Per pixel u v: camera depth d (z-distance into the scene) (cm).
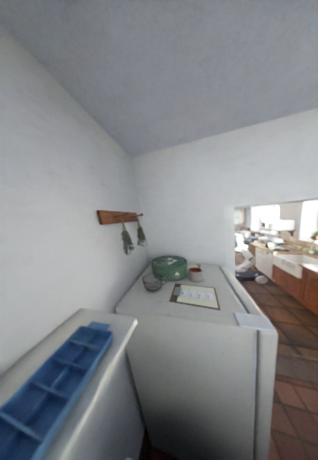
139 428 71.7
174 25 31.6
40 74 36.5
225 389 48.0
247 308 47.8
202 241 95.0
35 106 34.6
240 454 54.9
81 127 49.9
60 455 15.0
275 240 206.6
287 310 170.6
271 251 230.9
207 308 49.1
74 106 47.4
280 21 32.5
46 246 34.0
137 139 74.2
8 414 18.4
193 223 93.6
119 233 69.5
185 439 64.0
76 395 19.2
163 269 71.3
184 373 52.2
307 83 49.5
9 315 26.1
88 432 40.9
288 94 53.5
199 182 85.7
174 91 48.1
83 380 20.4
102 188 59.2
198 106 55.6
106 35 32.2
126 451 58.7
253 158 74.4
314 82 49.3
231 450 56.0
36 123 34.4
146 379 60.7
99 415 45.7
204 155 81.0
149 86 45.5
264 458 51.3
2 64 28.7
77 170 46.3
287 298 193.2
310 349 121.9
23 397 20.2
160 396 60.9
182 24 31.6
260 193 77.5
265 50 38.2
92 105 50.7
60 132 41.1
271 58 40.3
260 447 50.4
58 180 38.9
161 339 51.1
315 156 66.8
